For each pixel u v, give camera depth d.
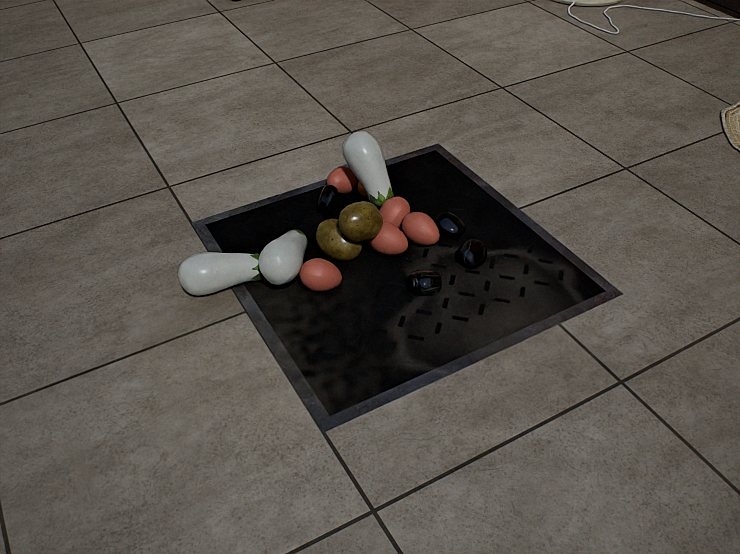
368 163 1.421
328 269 1.275
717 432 1.059
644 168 1.595
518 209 1.485
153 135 1.737
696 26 2.191
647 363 1.164
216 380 1.153
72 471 1.027
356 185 1.527
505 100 1.840
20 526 0.961
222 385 1.145
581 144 1.674
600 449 1.042
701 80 1.915
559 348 1.193
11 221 1.484
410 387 1.136
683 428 1.066
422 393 1.126
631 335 1.212
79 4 2.411
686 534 0.938
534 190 1.536
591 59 2.017
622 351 1.185
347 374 1.157
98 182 1.587
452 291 1.300
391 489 0.999
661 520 0.954
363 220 1.281
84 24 2.275
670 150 1.650
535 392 1.124
